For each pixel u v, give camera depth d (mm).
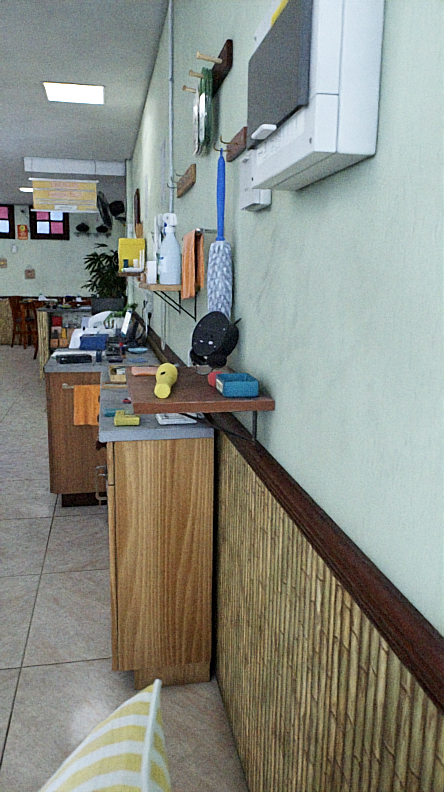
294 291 994
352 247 758
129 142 5375
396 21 633
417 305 604
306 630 960
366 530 736
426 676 565
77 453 3068
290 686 1054
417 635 583
